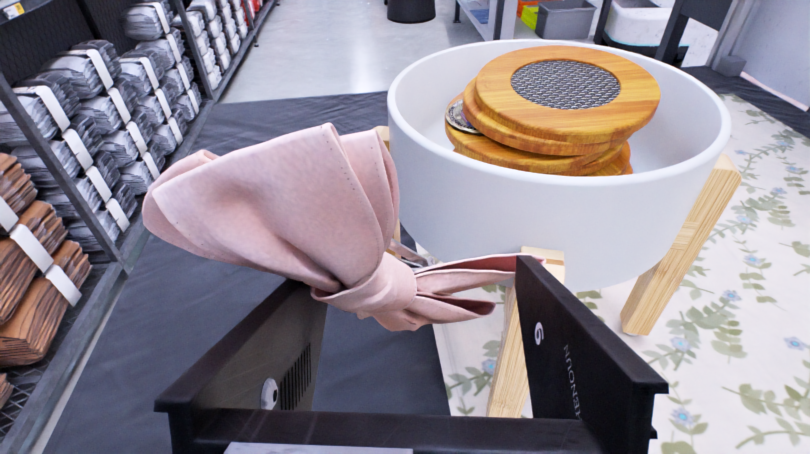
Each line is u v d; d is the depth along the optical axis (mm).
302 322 101
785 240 449
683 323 376
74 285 1215
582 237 204
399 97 273
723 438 302
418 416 58
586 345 72
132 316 403
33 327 1038
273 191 70
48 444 316
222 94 2584
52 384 1053
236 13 2850
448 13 3717
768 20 722
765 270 419
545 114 221
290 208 72
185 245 103
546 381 95
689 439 303
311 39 3310
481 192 203
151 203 92
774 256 432
